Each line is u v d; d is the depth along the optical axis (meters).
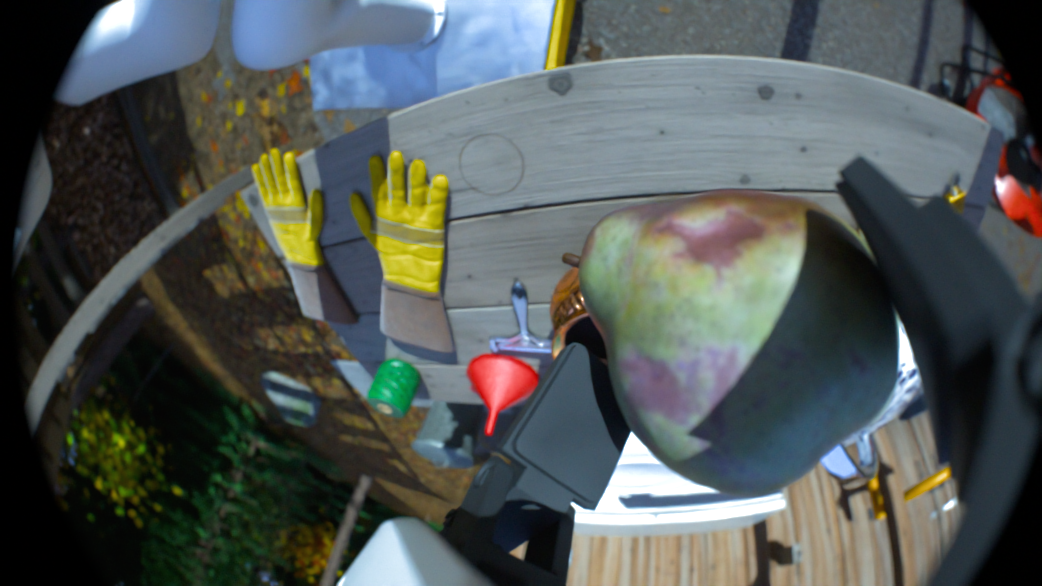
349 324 0.537
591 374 0.091
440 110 0.293
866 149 0.221
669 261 0.055
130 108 0.822
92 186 0.748
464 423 1.937
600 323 0.078
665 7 0.669
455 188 0.355
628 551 1.725
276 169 0.340
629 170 0.312
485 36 0.375
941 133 0.155
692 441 0.050
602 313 0.075
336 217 0.404
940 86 0.404
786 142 0.252
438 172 0.343
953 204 0.188
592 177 0.325
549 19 0.349
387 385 0.569
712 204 0.054
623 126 0.282
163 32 0.068
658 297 0.056
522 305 0.456
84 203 0.687
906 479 1.199
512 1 0.334
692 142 0.279
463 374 0.621
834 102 0.205
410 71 0.418
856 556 1.033
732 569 1.403
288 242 0.424
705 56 0.220
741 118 0.250
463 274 0.443
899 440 1.461
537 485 0.071
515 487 0.068
